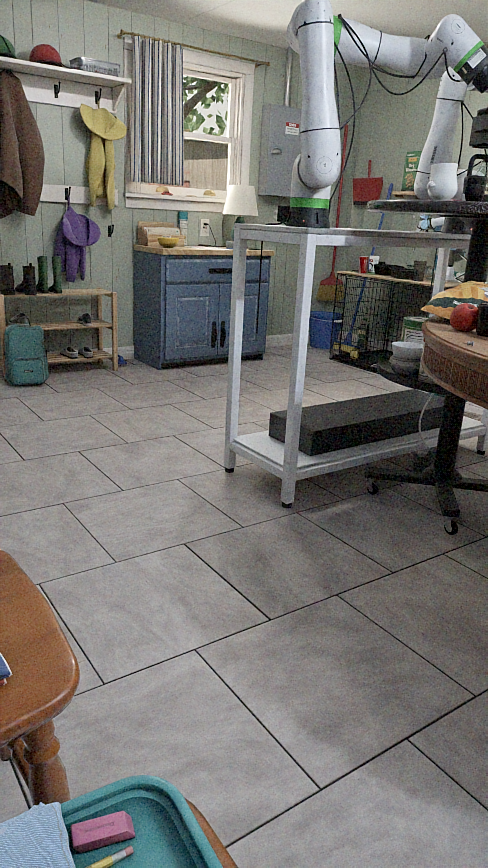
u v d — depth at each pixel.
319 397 3.736
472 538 2.133
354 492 2.448
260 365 4.464
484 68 1.912
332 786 1.169
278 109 4.429
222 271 4.136
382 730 1.305
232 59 4.241
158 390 3.706
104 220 4.074
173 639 1.550
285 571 1.874
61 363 4.181
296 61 4.516
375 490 2.409
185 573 1.837
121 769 1.182
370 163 4.904
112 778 1.162
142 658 1.479
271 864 1.023
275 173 4.569
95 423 3.079
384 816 1.116
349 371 4.424
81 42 3.688
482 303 1.448
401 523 2.214
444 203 1.771
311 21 1.807
